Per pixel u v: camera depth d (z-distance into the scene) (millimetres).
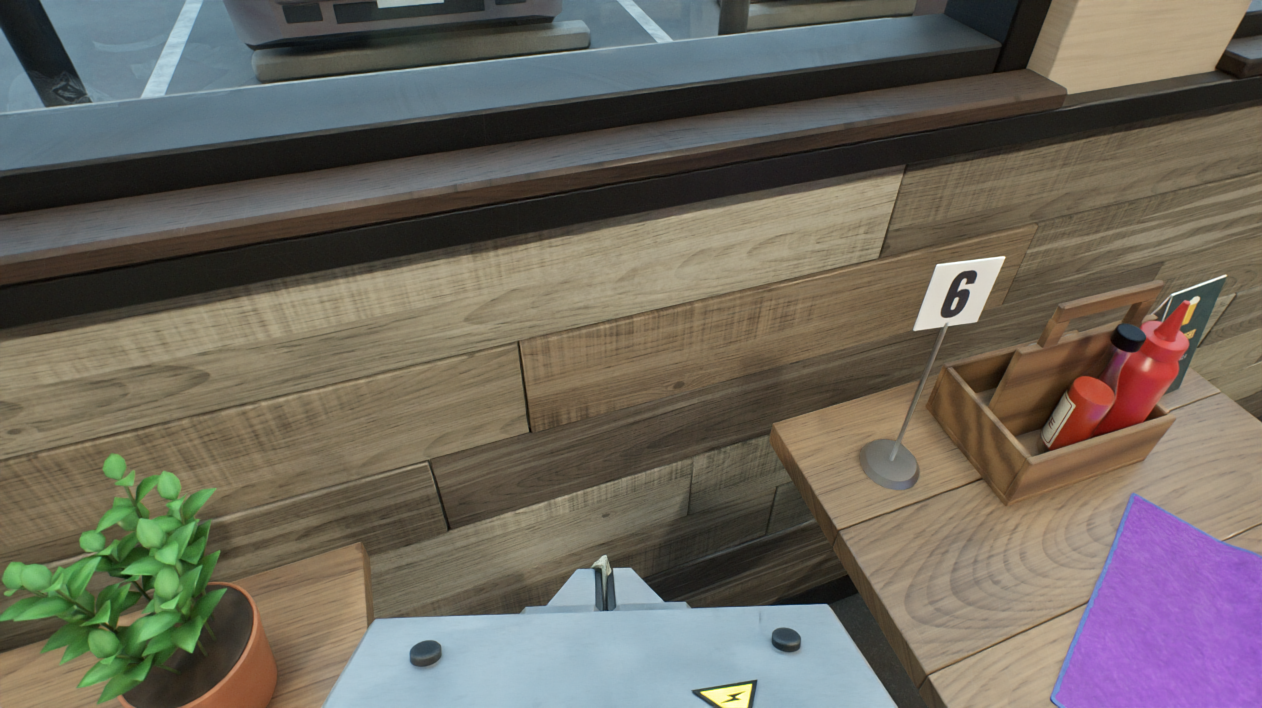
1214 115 884
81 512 619
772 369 869
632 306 715
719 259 719
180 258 495
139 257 479
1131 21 739
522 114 585
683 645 132
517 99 588
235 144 517
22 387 531
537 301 665
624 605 161
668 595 1146
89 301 490
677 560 1088
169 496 459
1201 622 635
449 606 932
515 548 903
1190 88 800
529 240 618
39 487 588
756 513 1089
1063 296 1022
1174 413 835
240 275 519
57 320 510
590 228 635
